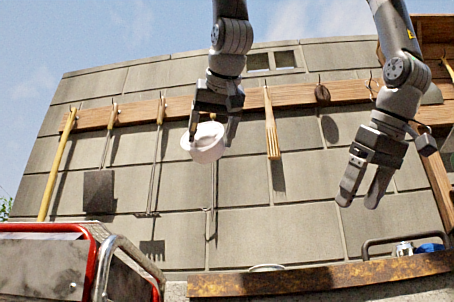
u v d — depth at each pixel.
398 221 0.923
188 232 1.015
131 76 1.503
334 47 1.412
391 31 0.492
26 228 0.484
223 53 0.589
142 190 1.130
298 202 1.022
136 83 1.466
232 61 0.598
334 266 0.354
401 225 0.914
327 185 1.034
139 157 1.216
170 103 1.321
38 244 0.439
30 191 1.206
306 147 1.129
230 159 1.149
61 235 0.456
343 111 1.195
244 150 1.162
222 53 0.589
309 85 1.264
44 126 1.410
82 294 0.391
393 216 0.935
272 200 1.041
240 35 0.563
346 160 1.074
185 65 1.484
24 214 1.146
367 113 1.173
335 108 1.209
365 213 0.957
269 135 1.120
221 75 0.607
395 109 0.474
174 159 1.186
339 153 1.094
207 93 0.628
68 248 0.429
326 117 1.191
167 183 1.131
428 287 0.325
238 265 0.932
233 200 1.056
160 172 1.162
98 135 1.316
